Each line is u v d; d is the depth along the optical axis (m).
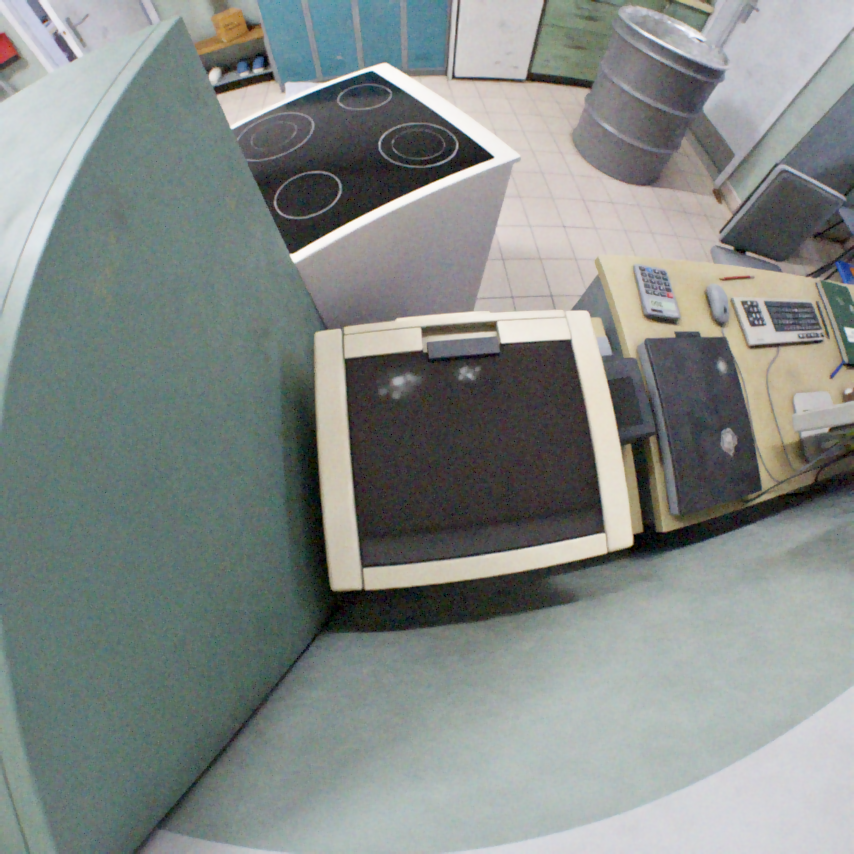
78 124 0.144
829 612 0.224
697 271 0.783
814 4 0.704
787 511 0.706
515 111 1.906
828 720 0.114
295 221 0.669
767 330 0.734
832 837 0.055
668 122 1.301
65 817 0.069
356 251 0.725
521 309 1.560
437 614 0.602
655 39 0.949
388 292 0.950
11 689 0.075
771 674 0.187
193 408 0.275
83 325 0.153
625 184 1.770
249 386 0.399
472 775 0.185
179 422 0.252
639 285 0.754
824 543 0.401
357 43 1.692
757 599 0.329
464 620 0.551
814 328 0.737
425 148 0.718
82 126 0.143
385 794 0.172
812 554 0.383
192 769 0.160
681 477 0.622
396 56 1.823
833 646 0.176
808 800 0.076
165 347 0.238
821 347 0.747
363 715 0.282
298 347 0.621
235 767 0.190
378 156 0.712
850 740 0.092
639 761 0.159
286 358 0.548
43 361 0.125
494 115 1.888
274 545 0.414
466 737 0.234
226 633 0.263
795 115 1.054
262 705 0.295
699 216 1.742
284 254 0.557
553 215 1.689
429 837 0.131
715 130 1.751
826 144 1.047
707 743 0.150
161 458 0.224
